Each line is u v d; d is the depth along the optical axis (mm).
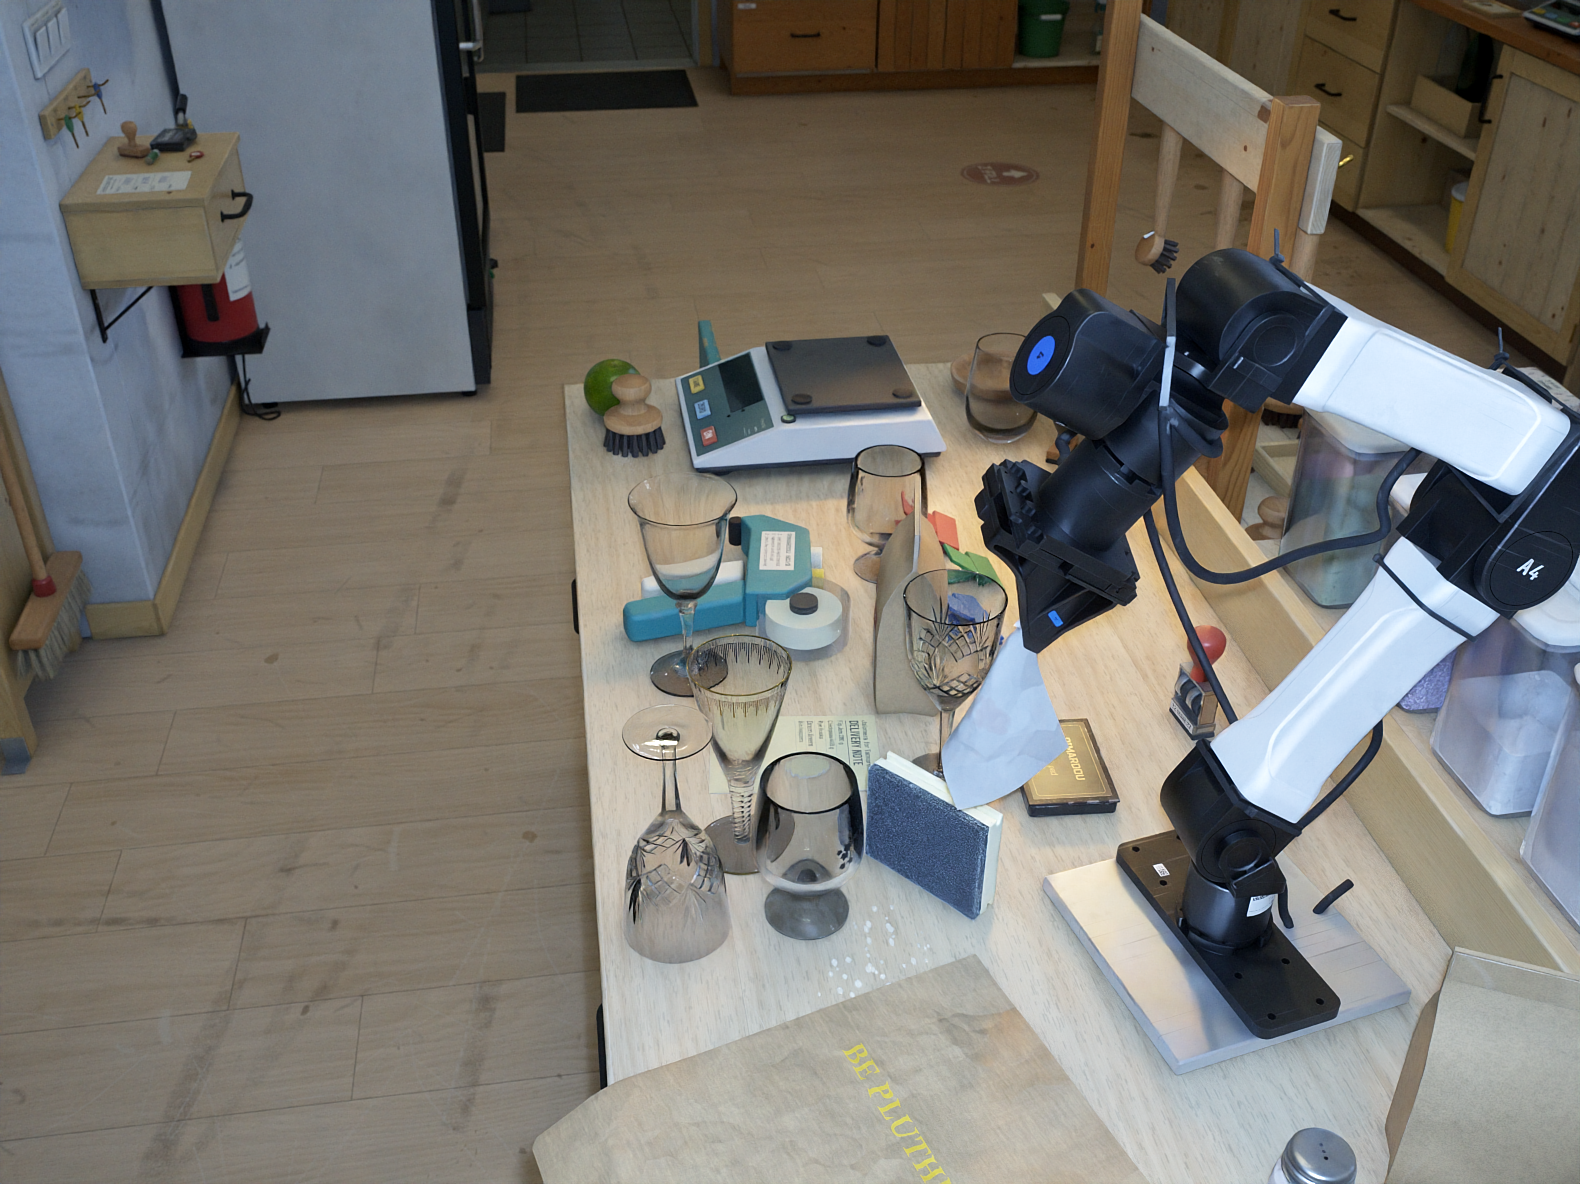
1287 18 5265
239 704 2836
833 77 6452
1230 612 1481
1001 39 6406
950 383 1969
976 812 1128
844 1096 1018
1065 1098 1018
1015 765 1040
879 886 1190
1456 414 888
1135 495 883
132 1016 2205
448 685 2889
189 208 2652
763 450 1723
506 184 5419
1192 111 1695
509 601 3136
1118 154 1907
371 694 2864
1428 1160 930
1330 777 1305
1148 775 1306
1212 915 1090
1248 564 1432
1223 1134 997
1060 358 828
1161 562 1135
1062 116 6196
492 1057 2147
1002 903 1175
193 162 2803
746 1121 1000
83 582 2874
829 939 1142
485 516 3430
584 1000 2236
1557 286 3940
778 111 6234
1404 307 4501
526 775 2667
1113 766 1316
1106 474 881
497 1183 1975
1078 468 894
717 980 1107
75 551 2853
